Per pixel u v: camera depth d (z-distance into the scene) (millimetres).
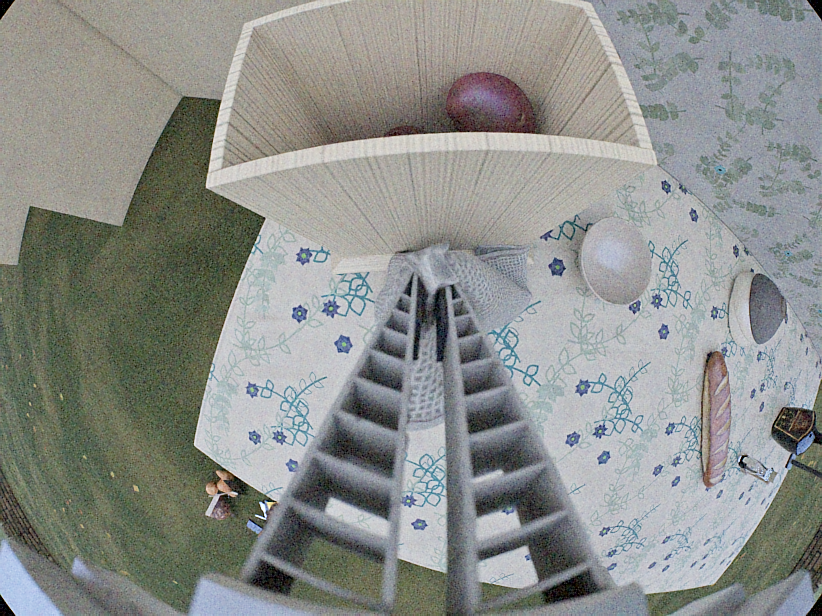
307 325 451
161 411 1273
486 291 174
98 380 1322
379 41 176
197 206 1235
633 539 416
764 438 383
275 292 454
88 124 746
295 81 211
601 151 124
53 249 1371
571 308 424
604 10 198
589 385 423
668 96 260
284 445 458
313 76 209
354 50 184
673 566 404
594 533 423
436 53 192
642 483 416
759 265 385
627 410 418
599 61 132
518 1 129
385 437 53
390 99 257
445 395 80
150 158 1262
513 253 389
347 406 61
